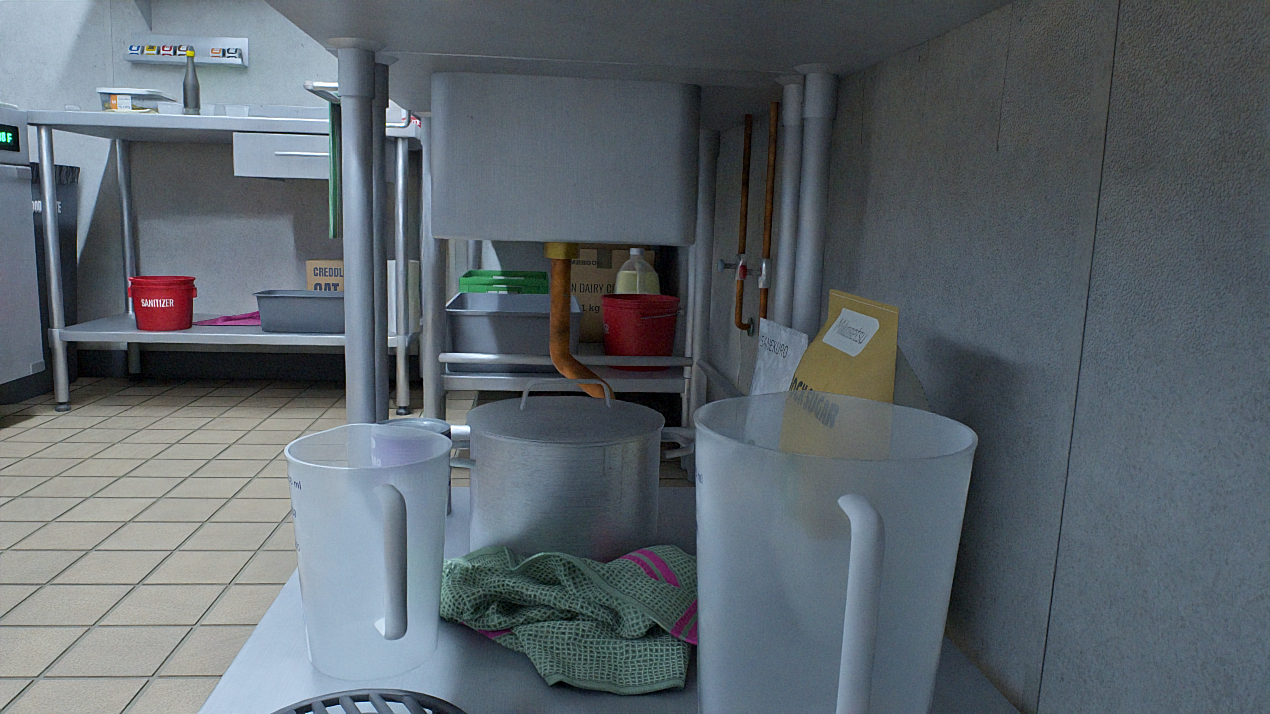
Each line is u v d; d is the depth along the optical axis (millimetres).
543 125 1374
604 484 907
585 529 907
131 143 3031
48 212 2512
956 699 737
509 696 720
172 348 3159
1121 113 669
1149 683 626
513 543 916
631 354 2267
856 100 1244
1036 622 770
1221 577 561
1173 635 603
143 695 1116
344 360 3226
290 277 3164
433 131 1380
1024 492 798
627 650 777
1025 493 796
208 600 1396
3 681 1131
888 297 1121
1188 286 596
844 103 1294
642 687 733
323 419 2631
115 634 1271
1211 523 571
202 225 3101
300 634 811
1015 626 807
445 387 2128
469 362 2031
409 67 1319
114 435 2363
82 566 1504
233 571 1512
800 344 1050
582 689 735
